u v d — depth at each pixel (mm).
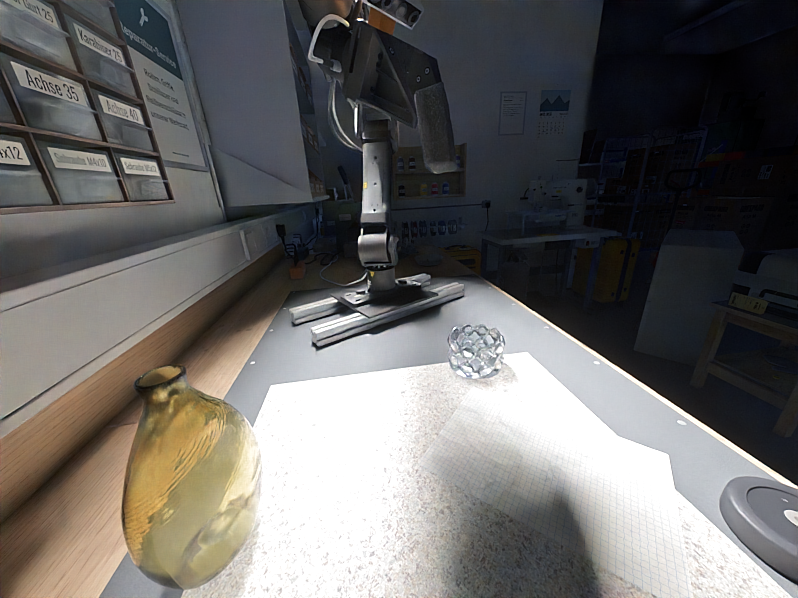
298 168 830
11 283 280
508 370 447
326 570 222
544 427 339
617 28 4574
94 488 302
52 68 235
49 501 291
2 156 192
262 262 1067
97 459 336
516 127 2533
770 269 1365
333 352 526
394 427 352
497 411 367
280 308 744
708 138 5488
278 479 295
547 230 2600
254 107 767
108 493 296
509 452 310
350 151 2412
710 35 4980
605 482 274
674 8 4107
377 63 321
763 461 1255
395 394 408
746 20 4546
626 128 6033
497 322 605
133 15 543
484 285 831
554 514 250
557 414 358
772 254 1388
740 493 239
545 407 370
